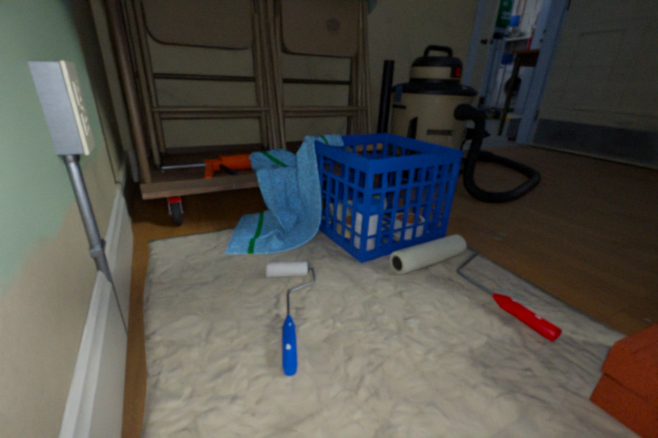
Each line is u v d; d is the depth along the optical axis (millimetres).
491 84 5336
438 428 454
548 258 923
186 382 505
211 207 1185
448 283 786
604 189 1596
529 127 2719
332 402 484
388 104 1758
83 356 367
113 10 736
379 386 513
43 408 266
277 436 435
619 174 1899
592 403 499
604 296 762
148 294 703
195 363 539
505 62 6737
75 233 442
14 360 237
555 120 2494
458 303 716
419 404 486
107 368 422
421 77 1520
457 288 768
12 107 311
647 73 1986
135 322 625
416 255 803
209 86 1436
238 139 1582
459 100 1473
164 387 496
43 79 387
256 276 783
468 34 1994
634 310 718
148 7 1050
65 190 430
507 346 602
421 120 1519
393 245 897
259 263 838
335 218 930
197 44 1124
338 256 887
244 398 484
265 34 1217
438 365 555
